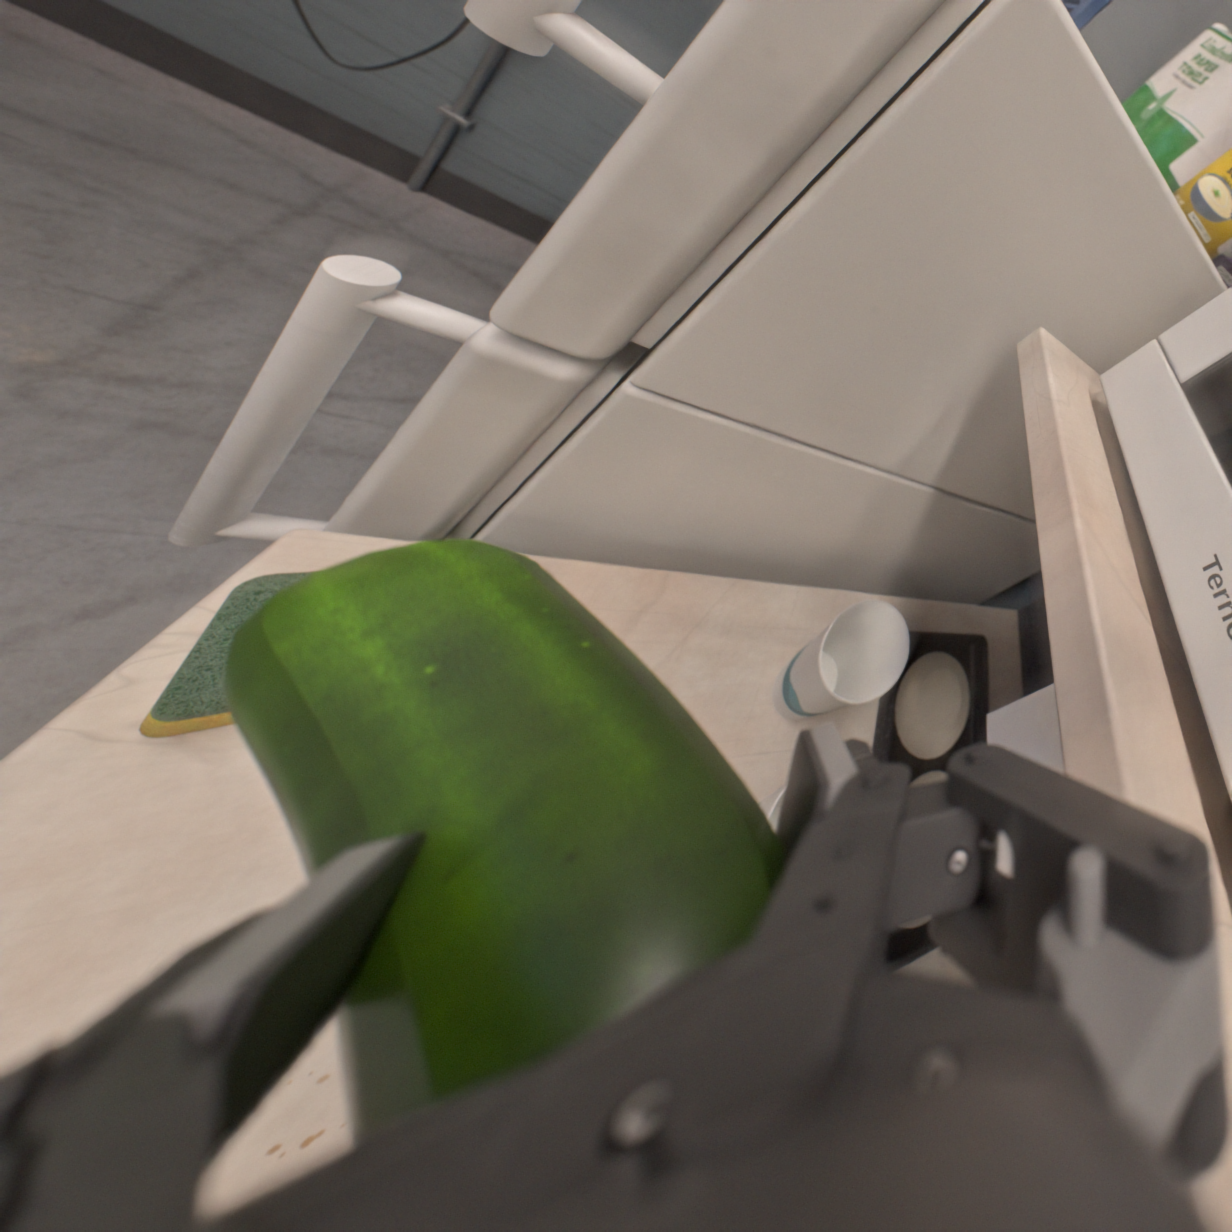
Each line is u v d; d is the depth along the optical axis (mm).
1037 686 570
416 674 85
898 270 265
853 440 358
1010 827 70
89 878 170
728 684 350
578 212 205
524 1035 58
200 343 695
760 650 379
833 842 56
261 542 647
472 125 960
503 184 1049
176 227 735
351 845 71
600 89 980
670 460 322
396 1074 57
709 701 336
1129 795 119
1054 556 176
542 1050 58
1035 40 204
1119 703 136
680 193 209
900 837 74
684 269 236
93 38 768
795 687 350
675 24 941
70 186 680
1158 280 324
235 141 837
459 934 65
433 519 304
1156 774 131
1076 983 50
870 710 422
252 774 202
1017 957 63
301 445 716
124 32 772
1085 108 230
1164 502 198
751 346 275
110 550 566
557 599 106
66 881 167
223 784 196
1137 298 331
